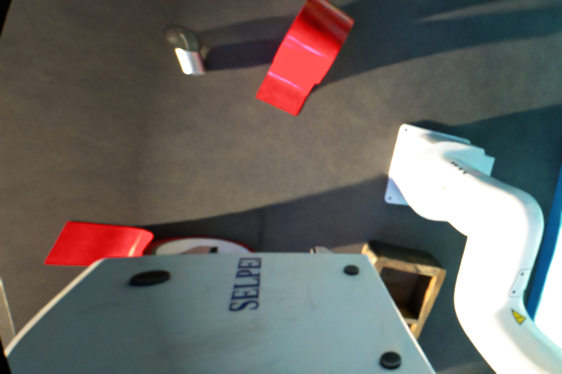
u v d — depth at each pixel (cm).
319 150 40.7
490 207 33.2
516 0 53.1
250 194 36.6
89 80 26.9
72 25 25.7
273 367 6.7
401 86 45.6
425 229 56.3
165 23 28.3
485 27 51.2
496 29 52.7
